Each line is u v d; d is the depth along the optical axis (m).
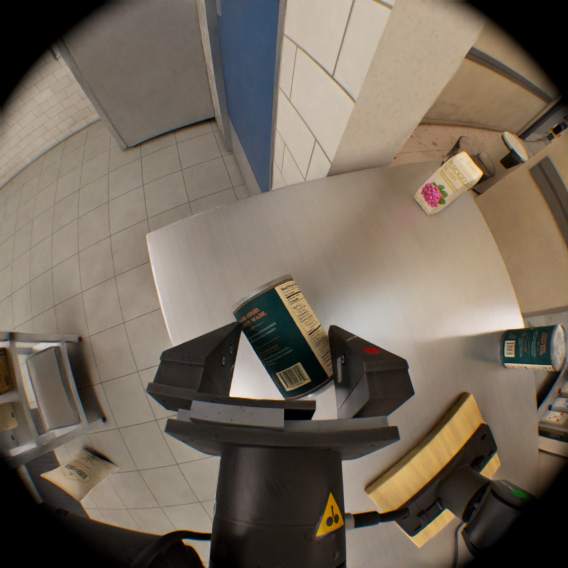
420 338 0.254
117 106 0.981
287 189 0.281
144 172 1.343
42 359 0.801
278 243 0.263
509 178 0.747
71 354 1.036
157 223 1.270
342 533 0.058
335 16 0.124
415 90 0.168
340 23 0.126
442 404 0.237
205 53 0.868
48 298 1.085
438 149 1.671
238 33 0.432
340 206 0.282
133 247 1.224
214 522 0.061
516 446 0.226
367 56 0.129
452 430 0.216
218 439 0.074
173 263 0.247
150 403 1.044
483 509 0.109
